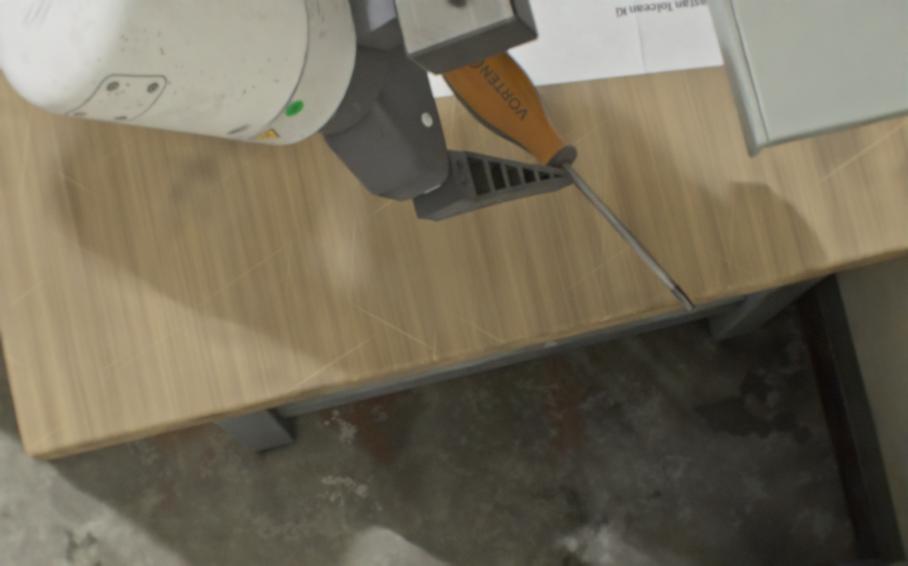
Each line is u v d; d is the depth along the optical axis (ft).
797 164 3.483
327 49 2.471
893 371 5.353
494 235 3.456
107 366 3.415
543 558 6.250
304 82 2.457
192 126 2.417
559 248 3.455
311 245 3.449
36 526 6.236
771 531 6.272
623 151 3.480
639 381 6.331
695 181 3.475
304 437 6.289
